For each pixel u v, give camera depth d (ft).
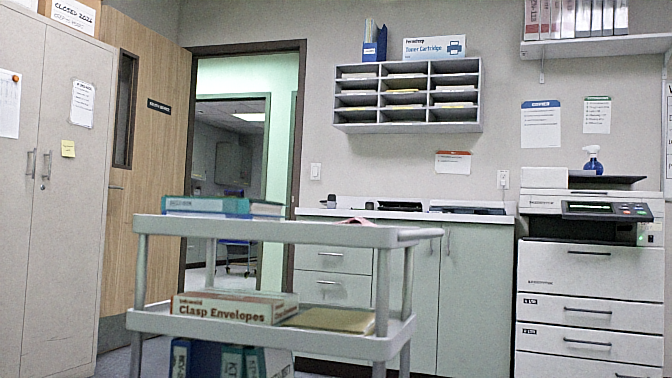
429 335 8.878
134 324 4.907
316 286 9.577
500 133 10.599
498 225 8.637
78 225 8.638
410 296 5.495
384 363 4.294
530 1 9.583
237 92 17.752
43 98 7.946
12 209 7.514
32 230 7.830
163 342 11.556
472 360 8.632
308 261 9.657
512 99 10.567
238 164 32.606
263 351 4.964
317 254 9.610
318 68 11.960
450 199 10.747
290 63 17.189
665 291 9.508
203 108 26.655
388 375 9.319
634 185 9.088
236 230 4.667
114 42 10.401
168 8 12.855
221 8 12.885
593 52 9.849
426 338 8.891
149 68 11.443
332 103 11.797
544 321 7.902
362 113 10.848
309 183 11.851
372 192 11.370
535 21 9.533
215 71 18.081
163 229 4.882
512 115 10.547
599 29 9.218
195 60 13.395
